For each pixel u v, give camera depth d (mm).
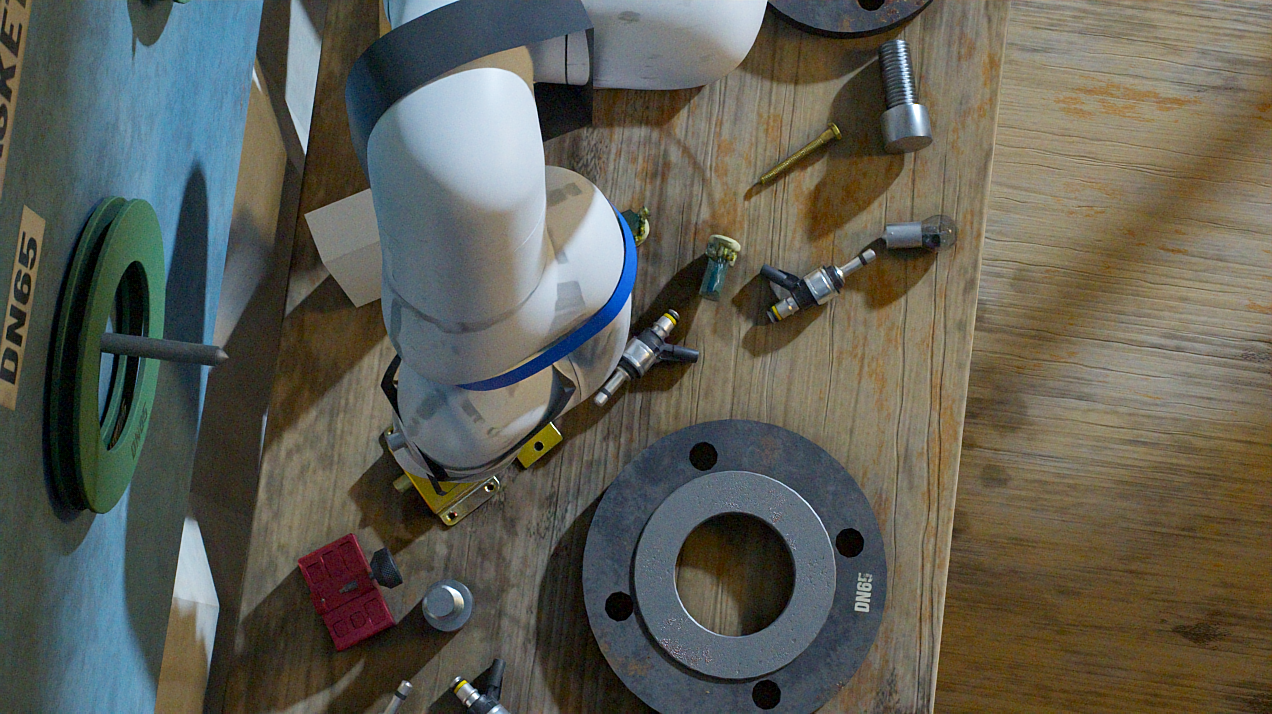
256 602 1441
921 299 1466
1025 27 2230
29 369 891
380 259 1362
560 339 1232
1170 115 2219
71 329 922
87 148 934
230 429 1586
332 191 1474
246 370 1575
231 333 1481
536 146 1045
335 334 1462
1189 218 2206
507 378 1190
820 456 1437
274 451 1453
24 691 945
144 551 1123
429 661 1436
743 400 1457
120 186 992
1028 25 2231
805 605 1423
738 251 1456
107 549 1049
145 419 1024
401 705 1432
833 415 1456
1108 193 2209
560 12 1042
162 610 1180
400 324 1137
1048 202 2208
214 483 1555
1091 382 2186
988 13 1490
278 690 1433
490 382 1190
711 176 1476
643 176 1476
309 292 1466
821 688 1419
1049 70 2225
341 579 1422
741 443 1438
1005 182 2211
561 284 1145
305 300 1465
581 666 1435
